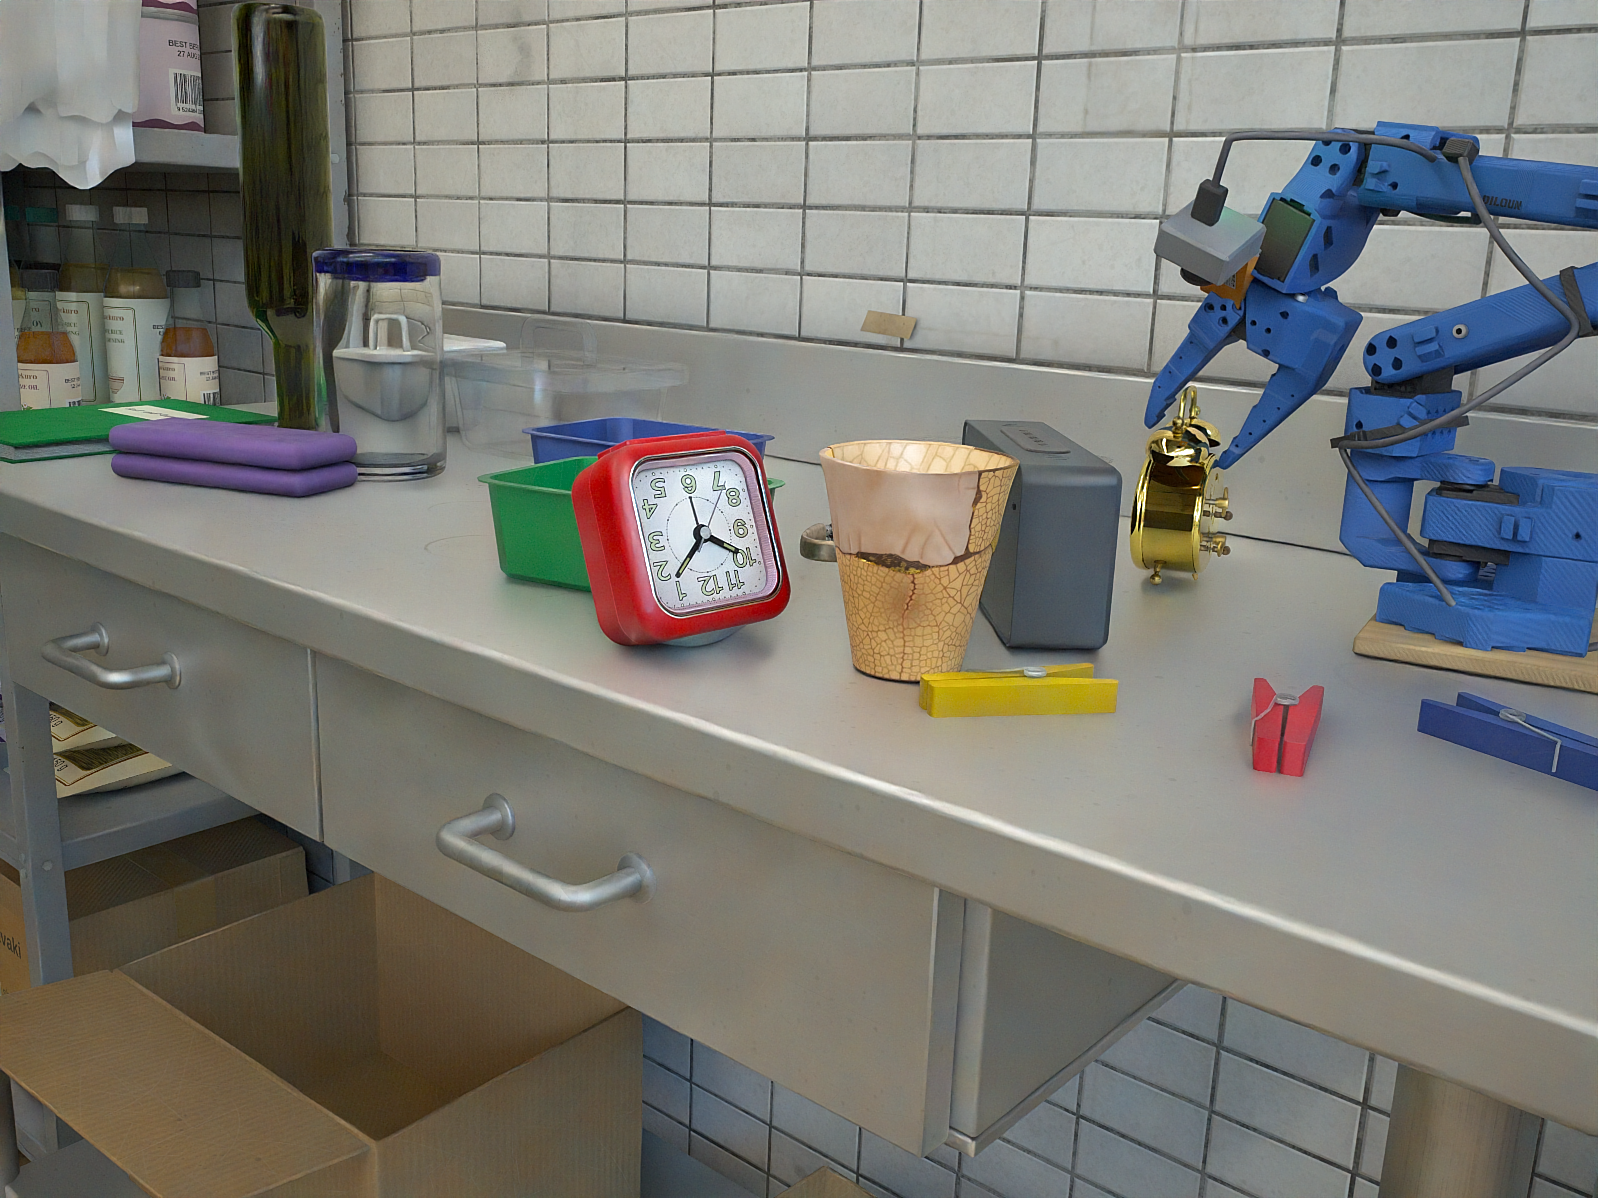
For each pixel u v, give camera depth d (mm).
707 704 546
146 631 861
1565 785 496
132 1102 999
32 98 1190
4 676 1328
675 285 1218
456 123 1369
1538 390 803
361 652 664
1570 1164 858
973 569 569
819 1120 1266
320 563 741
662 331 1191
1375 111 835
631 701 550
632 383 1224
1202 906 405
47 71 1197
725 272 1179
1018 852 443
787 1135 1295
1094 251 963
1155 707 563
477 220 1372
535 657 596
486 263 1373
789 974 553
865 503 556
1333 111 850
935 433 1031
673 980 598
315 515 856
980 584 579
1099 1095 1069
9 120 1176
